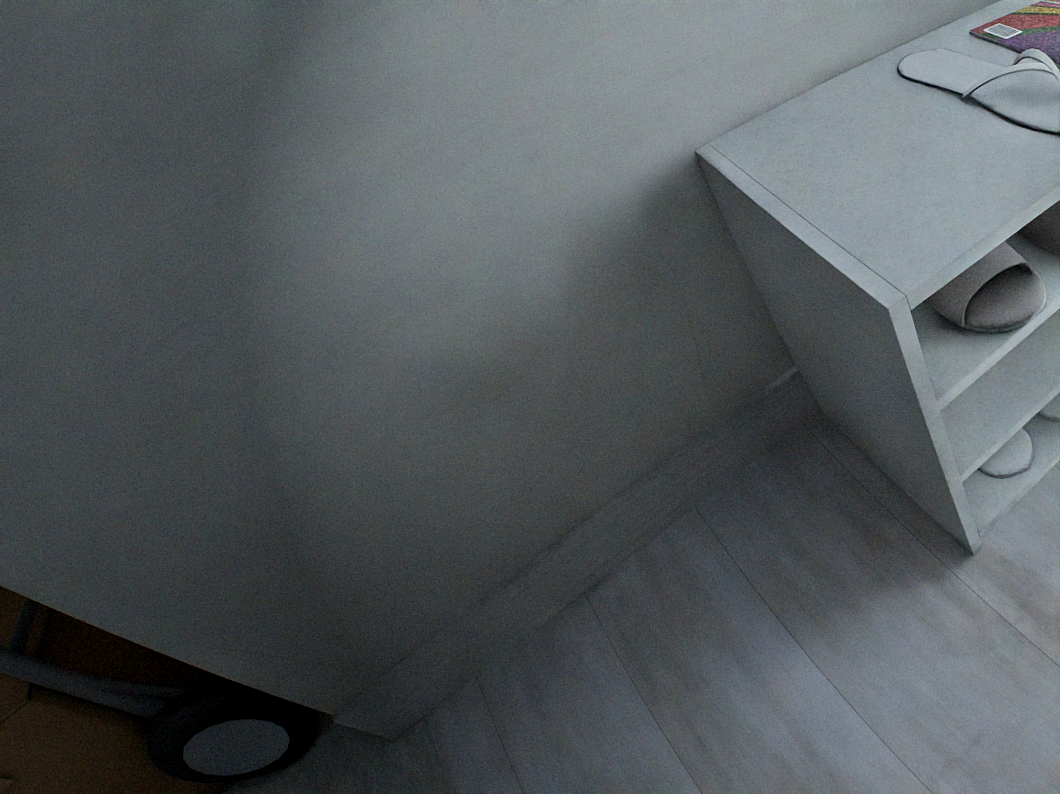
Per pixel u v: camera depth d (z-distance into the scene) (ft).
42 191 0.635
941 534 2.499
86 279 0.743
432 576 1.721
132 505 0.894
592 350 1.974
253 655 1.221
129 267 0.818
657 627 2.181
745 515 2.566
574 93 1.601
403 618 1.660
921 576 2.367
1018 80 2.092
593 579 2.281
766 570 2.382
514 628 2.032
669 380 2.280
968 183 1.713
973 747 1.887
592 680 1.996
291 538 1.285
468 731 1.773
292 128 1.050
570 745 1.799
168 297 0.906
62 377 0.726
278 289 1.127
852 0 2.184
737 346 2.478
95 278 0.759
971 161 1.787
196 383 0.998
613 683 1.997
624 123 1.759
